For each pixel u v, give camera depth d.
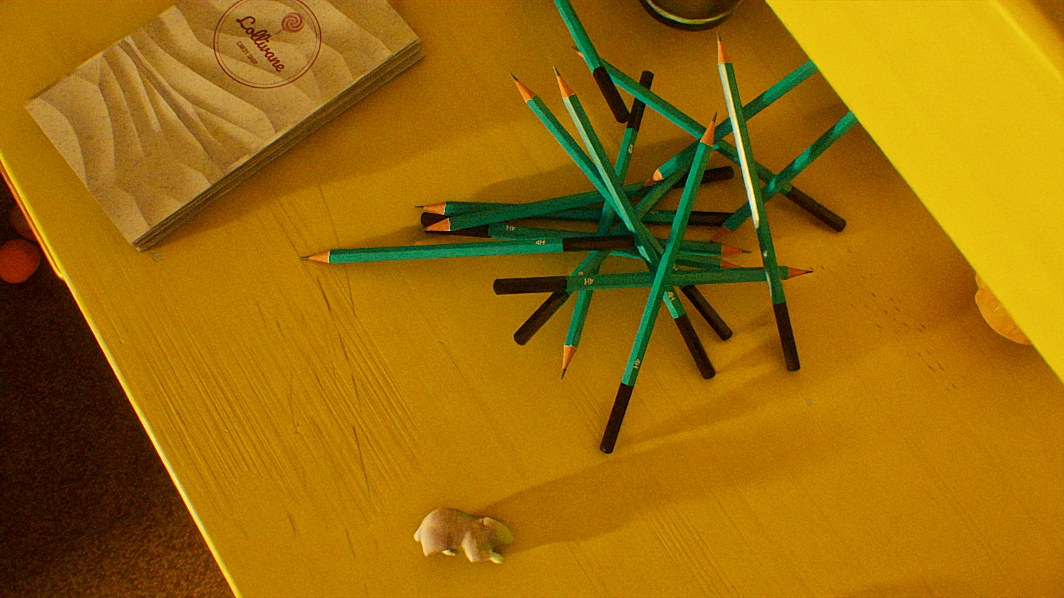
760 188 0.611
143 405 0.562
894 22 0.136
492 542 0.537
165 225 0.578
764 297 0.592
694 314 0.588
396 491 0.554
